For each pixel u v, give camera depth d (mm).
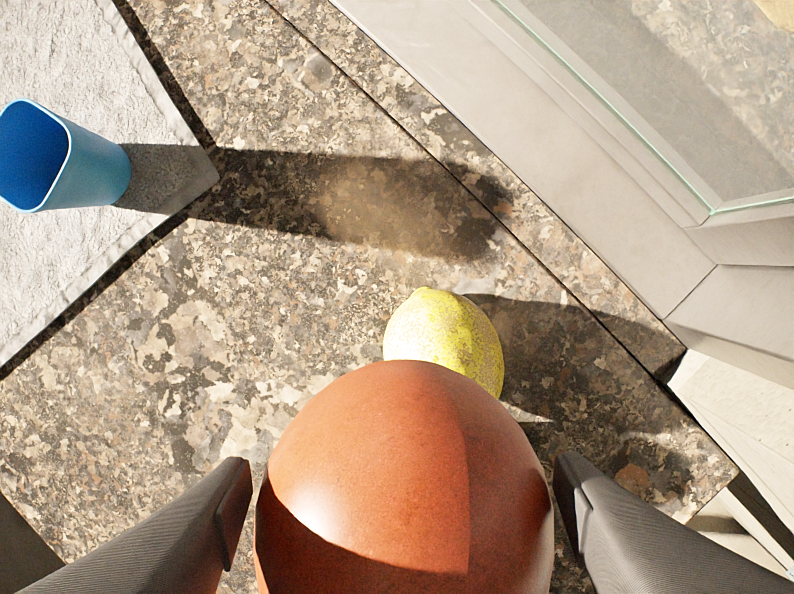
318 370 454
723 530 1356
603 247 420
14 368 484
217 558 97
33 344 480
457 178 435
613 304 428
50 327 477
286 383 458
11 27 460
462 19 420
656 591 74
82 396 478
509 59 418
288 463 109
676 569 78
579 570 443
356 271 447
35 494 490
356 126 440
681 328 387
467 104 424
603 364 432
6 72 463
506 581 96
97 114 456
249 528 469
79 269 465
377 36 427
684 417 428
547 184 421
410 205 439
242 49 445
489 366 375
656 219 415
